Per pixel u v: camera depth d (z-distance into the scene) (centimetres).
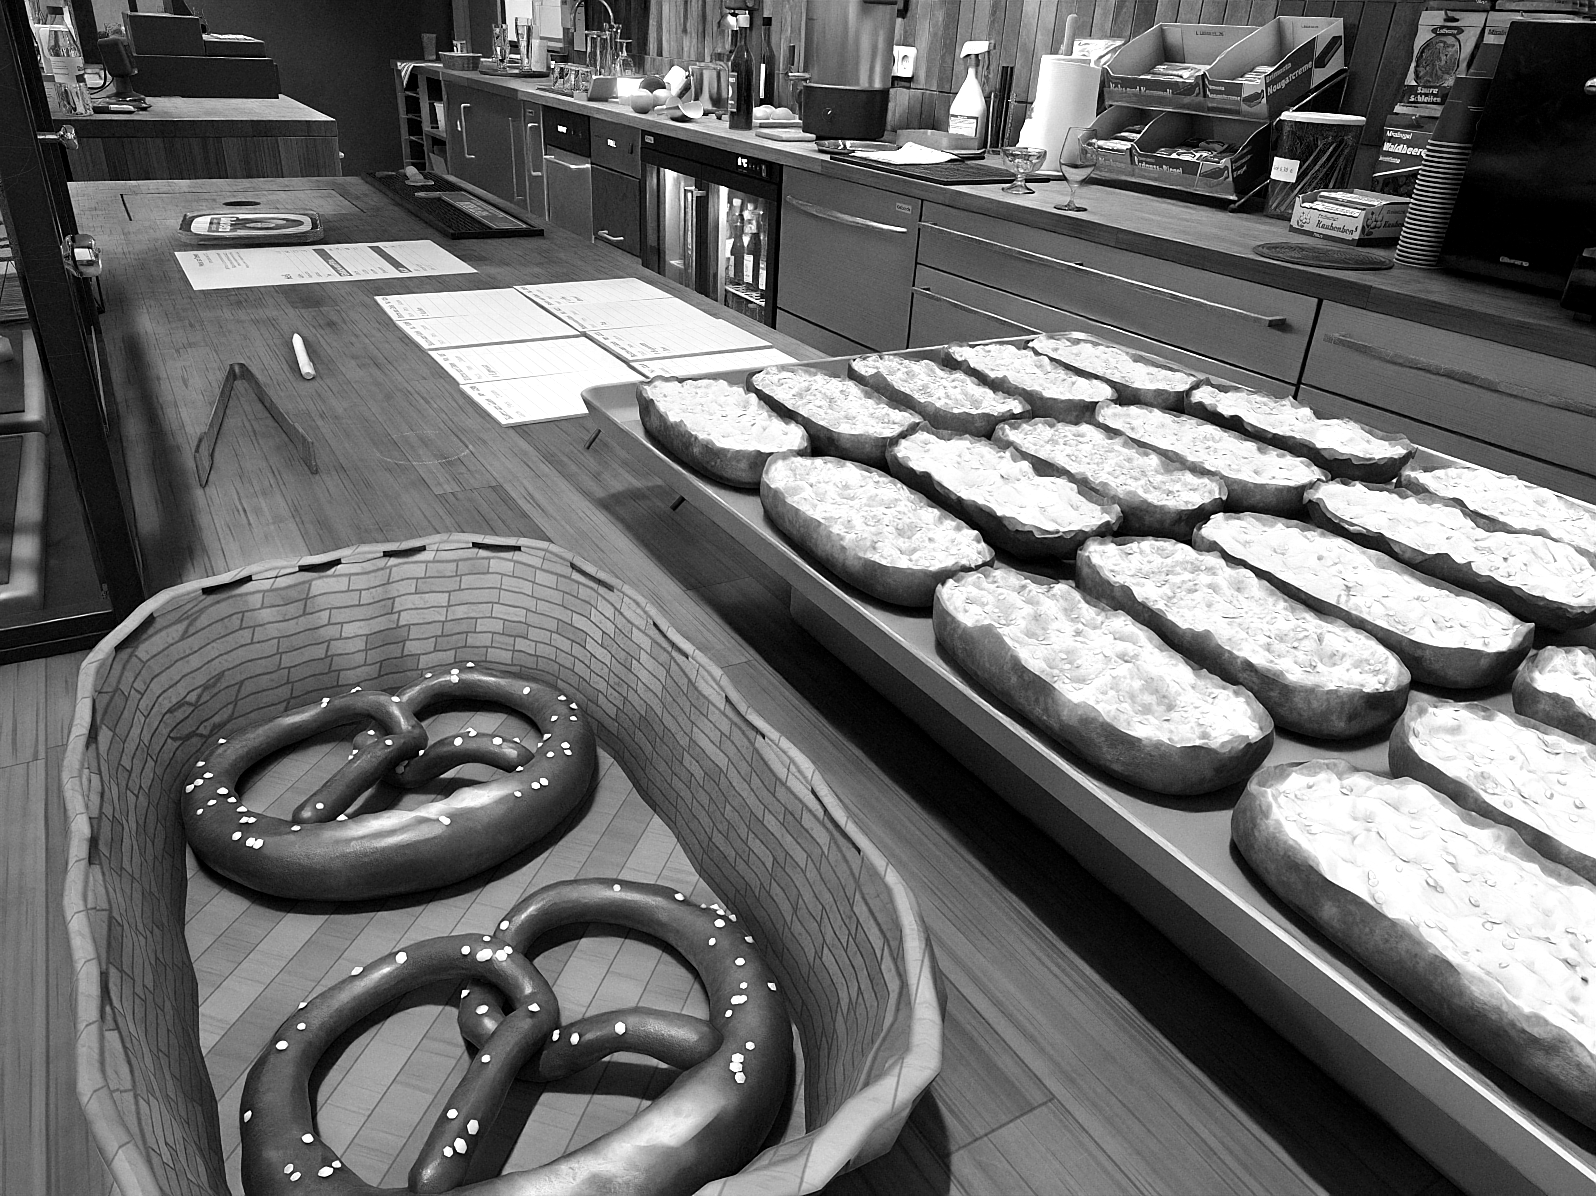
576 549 64.2
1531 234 157.2
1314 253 178.1
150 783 38.1
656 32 472.0
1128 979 36.9
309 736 44.9
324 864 36.1
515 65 584.5
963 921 38.9
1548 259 155.9
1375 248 188.4
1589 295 141.1
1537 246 156.8
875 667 51.0
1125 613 41.5
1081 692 37.0
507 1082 29.0
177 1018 30.6
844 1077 28.9
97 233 138.5
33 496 61.4
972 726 38.1
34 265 44.8
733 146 306.4
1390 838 30.9
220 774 40.6
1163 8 254.9
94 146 256.9
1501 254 161.1
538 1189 26.3
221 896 37.5
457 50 605.6
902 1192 29.8
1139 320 198.7
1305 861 29.6
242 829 37.0
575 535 65.9
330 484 71.0
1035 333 216.1
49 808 41.9
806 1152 22.9
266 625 44.7
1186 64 245.5
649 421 62.0
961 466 54.8
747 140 302.3
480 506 69.0
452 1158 26.5
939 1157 30.7
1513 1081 26.3
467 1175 29.0
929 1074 24.7
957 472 53.4
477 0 688.9
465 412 84.7
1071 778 33.5
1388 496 53.7
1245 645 40.1
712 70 371.8
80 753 33.5
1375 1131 32.1
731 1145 27.6
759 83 364.9
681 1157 26.8
